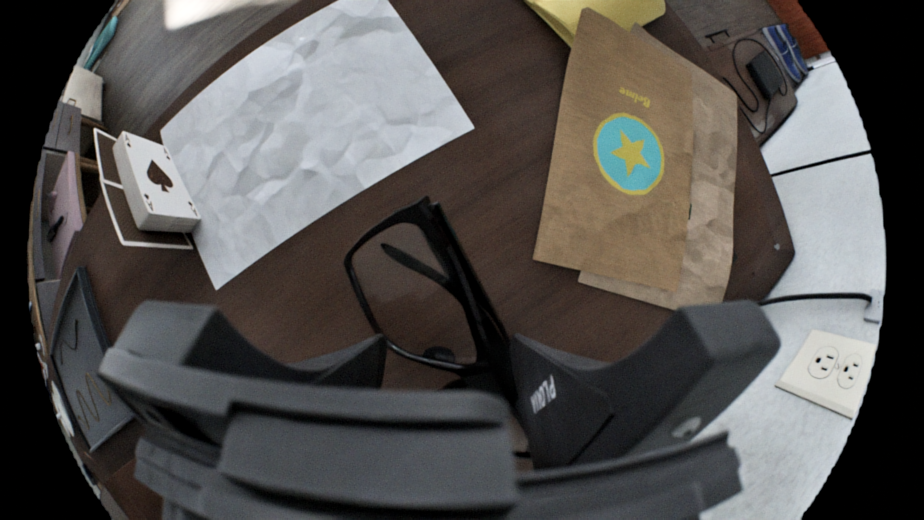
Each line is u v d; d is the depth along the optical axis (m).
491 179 0.235
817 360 0.142
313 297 0.232
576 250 0.238
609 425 0.061
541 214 0.238
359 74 0.227
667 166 0.239
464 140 0.233
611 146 0.236
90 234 0.215
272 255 0.229
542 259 0.237
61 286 0.211
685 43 0.239
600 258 0.239
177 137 0.220
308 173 0.228
